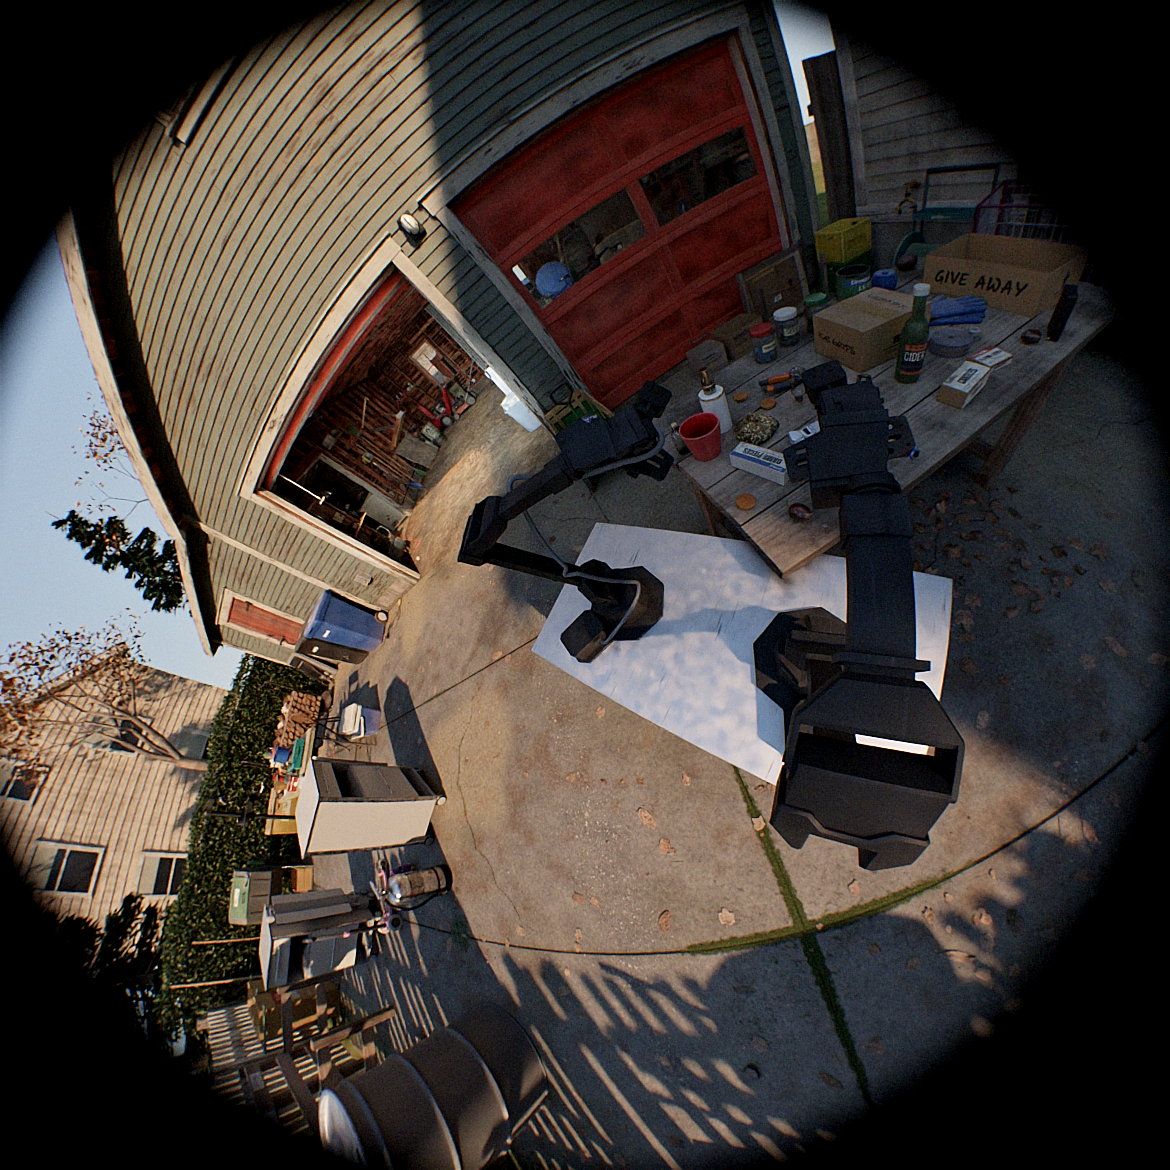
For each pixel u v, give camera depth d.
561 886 1.041
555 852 1.146
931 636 0.320
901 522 0.134
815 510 0.483
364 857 1.886
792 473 0.301
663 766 1.101
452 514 3.835
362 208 0.953
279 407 1.628
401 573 3.330
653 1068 0.424
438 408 7.160
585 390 2.305
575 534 2.108
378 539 3.849
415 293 3.936
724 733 0.474
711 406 0.644
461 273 1.434
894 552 0.136
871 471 0.149
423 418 7.778
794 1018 0.366
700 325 2.113
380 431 5.860
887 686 0.117
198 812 2.006
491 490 3.390
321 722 2.626
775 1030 0.367
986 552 0.628
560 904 0.994
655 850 0.939
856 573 0.149
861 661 0.131
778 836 0.736
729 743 0.460
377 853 1.815
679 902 0.783
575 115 0.814
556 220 1.347
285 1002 0.866
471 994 0.882
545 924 0.968
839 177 0.946
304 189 0.746
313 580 2.978
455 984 0.949
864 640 0.136
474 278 1.481
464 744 1.820
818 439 0.183
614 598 0.626
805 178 1.039
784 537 0.504
